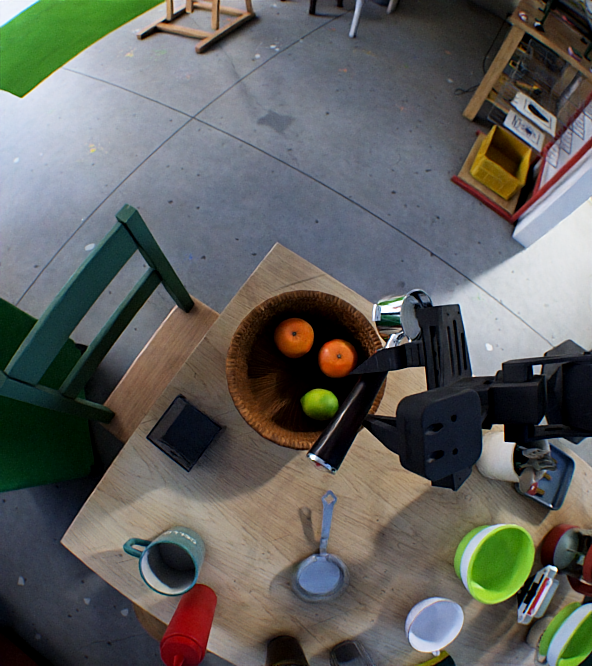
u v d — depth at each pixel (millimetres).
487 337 1418
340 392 562
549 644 326
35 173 1514
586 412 184
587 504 539
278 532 512
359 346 562
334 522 521
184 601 418
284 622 471
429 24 2136
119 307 664
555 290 1514
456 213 1579
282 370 568
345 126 1681
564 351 614
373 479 542
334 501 513
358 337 558
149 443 536
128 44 1836
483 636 466
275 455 544
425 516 529
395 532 520
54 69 1759
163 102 1669
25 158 1540
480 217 1587
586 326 1477
